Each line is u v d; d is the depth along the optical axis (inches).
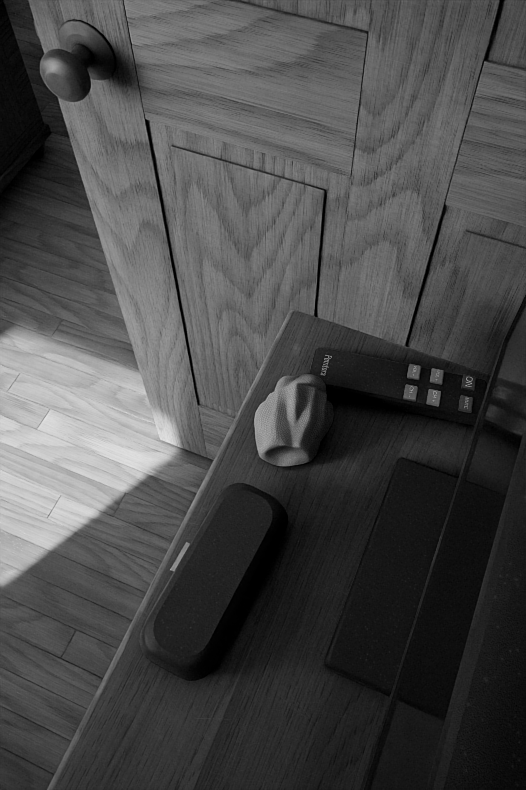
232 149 31.18
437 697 12.56
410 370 27.38
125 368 66.31
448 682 11.99
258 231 34.68
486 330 33.90
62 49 28.10
